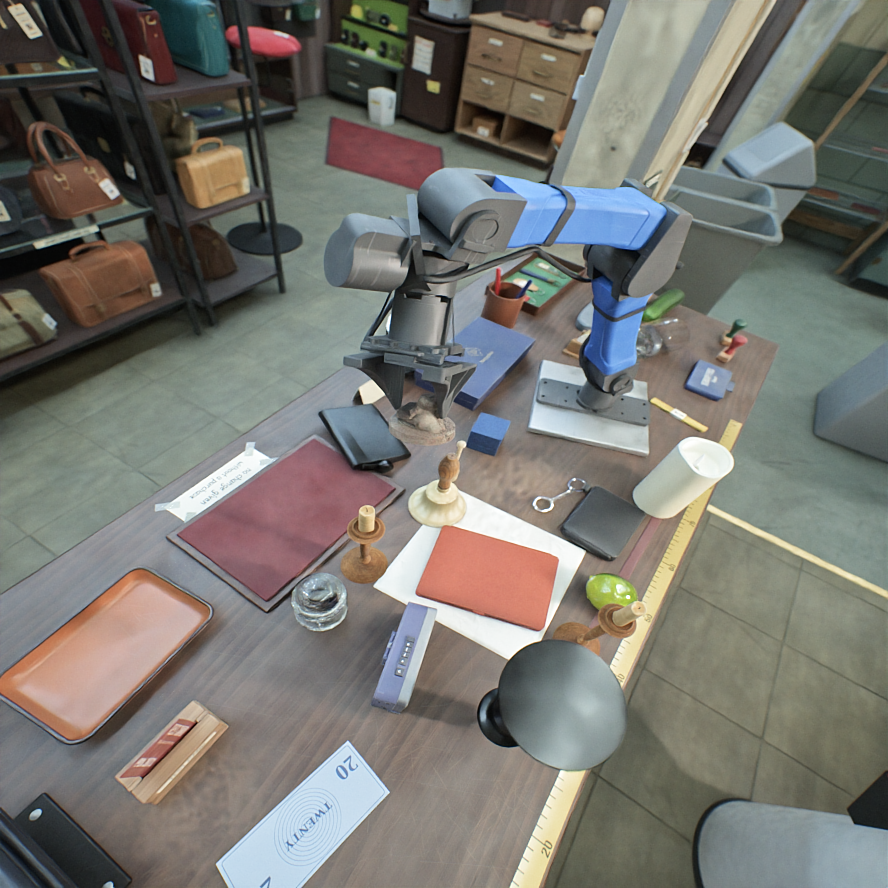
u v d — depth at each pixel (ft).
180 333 7.194
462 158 12.913
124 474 5.573
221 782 1.682
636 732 4.521
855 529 6.410
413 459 2.673
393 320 1.641
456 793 1.741
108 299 5.932
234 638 1.972
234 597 2.076
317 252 9.066
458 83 13.037
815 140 10.954
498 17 11.683
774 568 5.861
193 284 7.290
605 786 4.227
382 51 13.361
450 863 1.628
